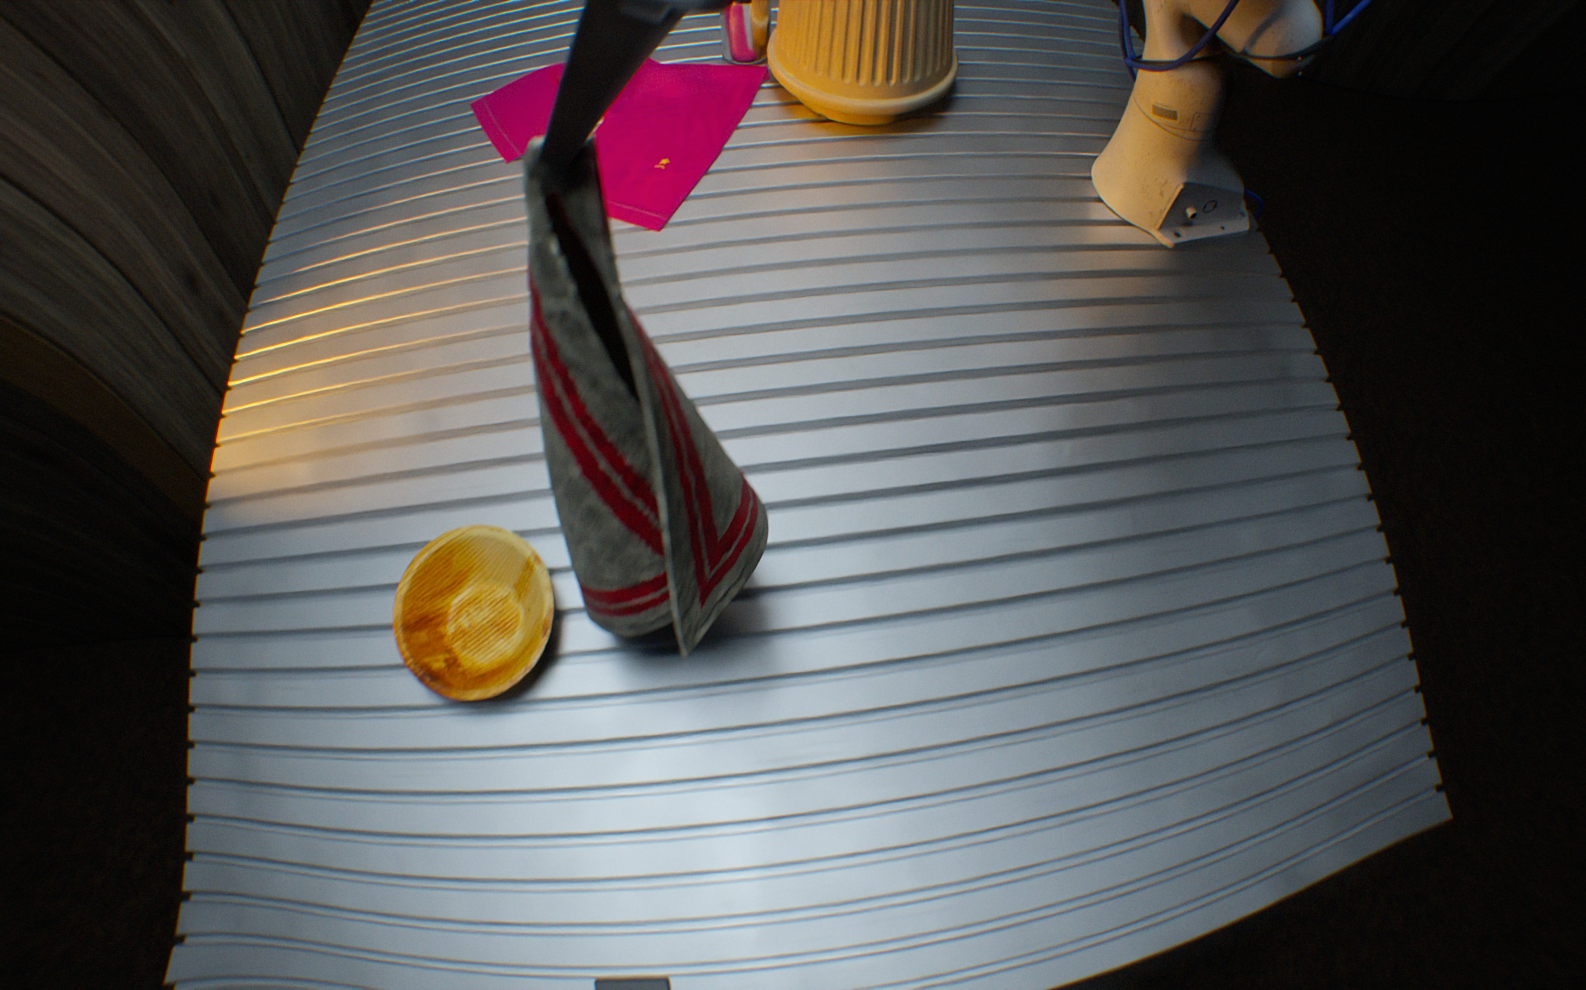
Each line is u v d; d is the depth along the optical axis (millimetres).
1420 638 1612
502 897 597
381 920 585
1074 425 792
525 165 281
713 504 478
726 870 618
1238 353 843
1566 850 1381
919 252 881
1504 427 1902
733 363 821
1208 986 1296
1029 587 722
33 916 1280
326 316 842
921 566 729
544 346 369
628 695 688
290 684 662
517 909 593
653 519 477
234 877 572
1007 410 797
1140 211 894
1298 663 700
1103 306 856
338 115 1010
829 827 633
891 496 770
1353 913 1332
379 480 766
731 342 824
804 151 944
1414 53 2434
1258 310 867
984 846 626
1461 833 1393
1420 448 1853
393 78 1043
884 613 710
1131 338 840
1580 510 1777
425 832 616
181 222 914
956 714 674
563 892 603
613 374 372
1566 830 1399
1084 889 607
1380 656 686
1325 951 1300
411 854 606
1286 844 611
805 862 632
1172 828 638
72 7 745
